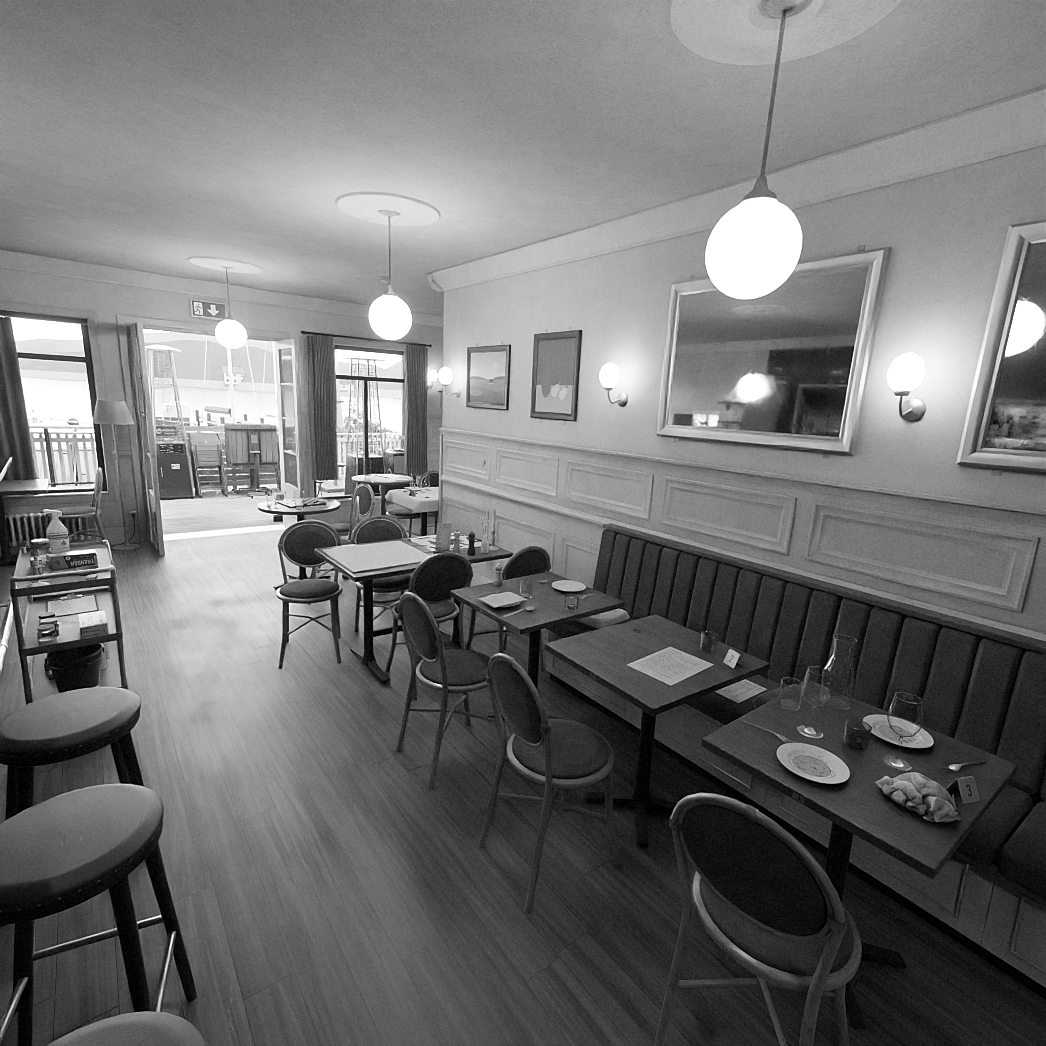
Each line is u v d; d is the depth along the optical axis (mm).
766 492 2933
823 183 2558
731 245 1591
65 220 4173
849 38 1697
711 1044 1683
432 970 1845
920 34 1698
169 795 2563
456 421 5282
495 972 1847
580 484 4032
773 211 1560
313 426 7191
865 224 2486
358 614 4279
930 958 1986
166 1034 947
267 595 5000
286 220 3798
